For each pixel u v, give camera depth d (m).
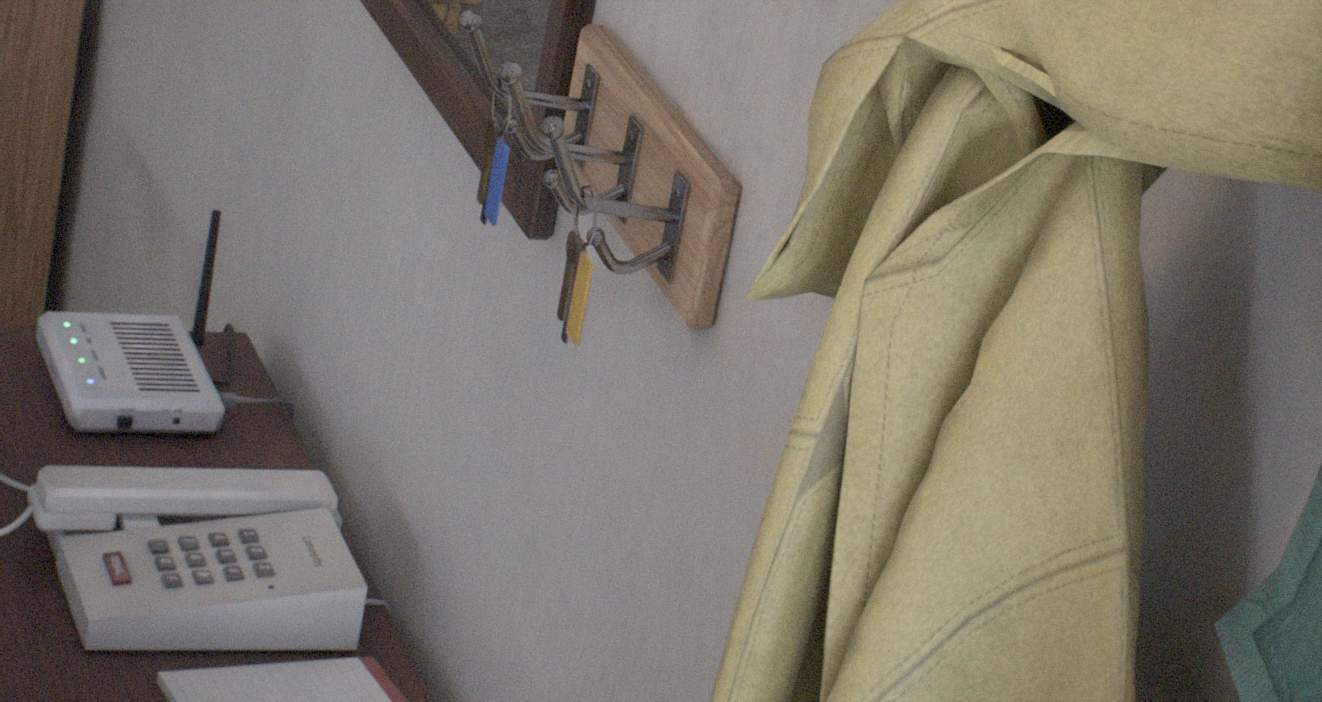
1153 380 1.577
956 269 1.463
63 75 3.586
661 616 2.103
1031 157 1.412
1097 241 1.417
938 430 1.481
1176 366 1.559
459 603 2.450
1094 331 1.419
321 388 2.790
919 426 1.477
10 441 2.654
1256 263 1.502
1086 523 1.433
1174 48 1.362
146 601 2.404
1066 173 1.443
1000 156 1.476
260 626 2.421
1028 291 1.433
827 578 1.569
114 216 3.491
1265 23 1.339
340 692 2.384
